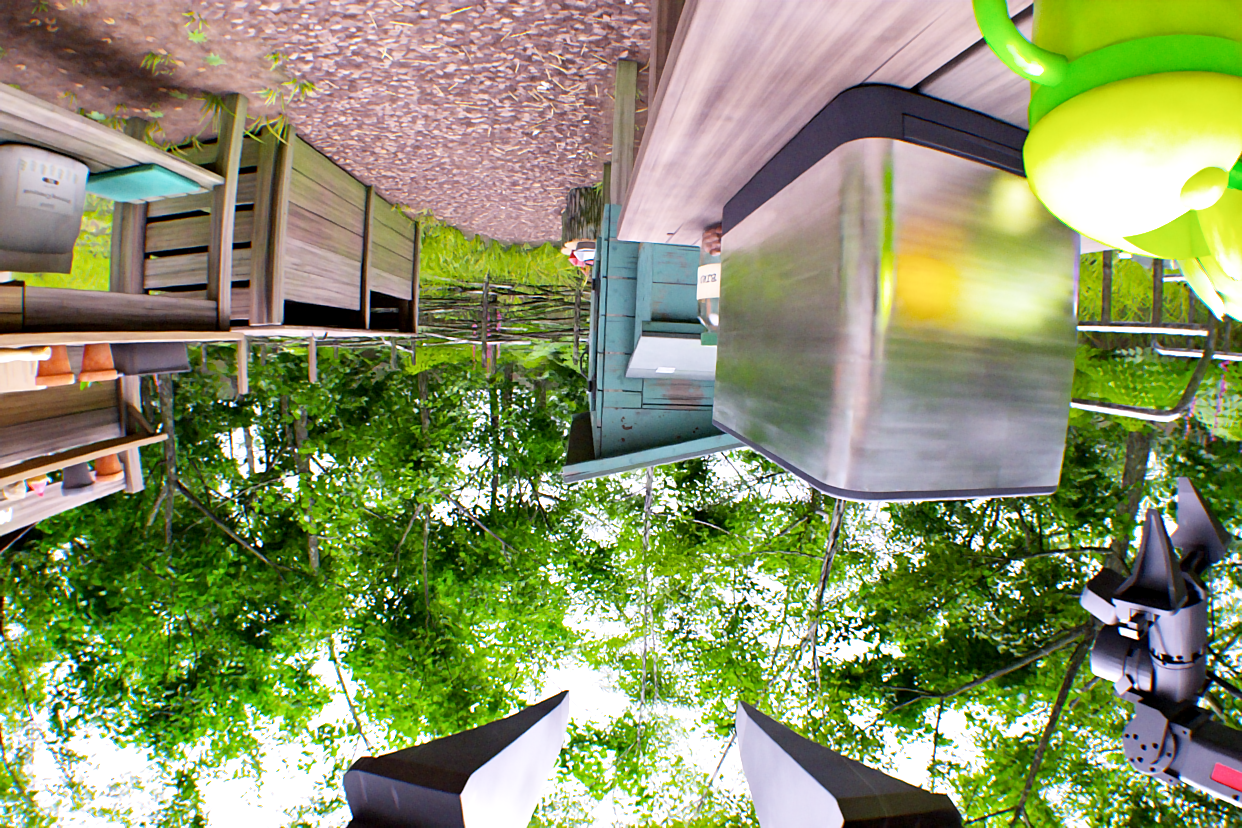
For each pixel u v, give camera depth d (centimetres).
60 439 103.2
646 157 32.2
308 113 142.9
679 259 103.6
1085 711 1096.4
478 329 505.6
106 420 123.7
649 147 30.4
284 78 116.7
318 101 135.5
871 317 21.0
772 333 30.8
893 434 21.6
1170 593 25.2
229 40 90.6
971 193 20.1
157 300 102.8
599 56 122.7
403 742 735.5
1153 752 26.2
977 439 22.2
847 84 19.9
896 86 19.2
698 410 144.0
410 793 8.1
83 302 77.2
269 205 152.7
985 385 21.8
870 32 15.5
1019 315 21.4
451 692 826.8
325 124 153.8
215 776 2369.4
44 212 72.3
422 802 8.1
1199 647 25.5
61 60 69.2
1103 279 115.8
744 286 36.5
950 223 20.3
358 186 220.4
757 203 33.3
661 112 25.3
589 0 96.7
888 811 7.6
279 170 152.5
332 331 202.9
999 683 974.6
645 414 141.8
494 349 509.9
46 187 70.8
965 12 12.8
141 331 94.5
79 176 81.1
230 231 130.1
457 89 139.3
